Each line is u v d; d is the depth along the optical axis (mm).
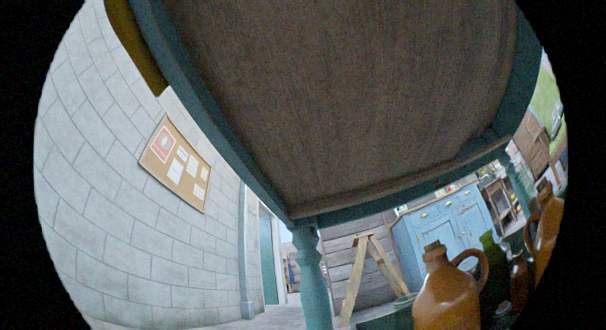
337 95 179
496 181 1123
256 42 124
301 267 358
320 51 139
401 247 1421
